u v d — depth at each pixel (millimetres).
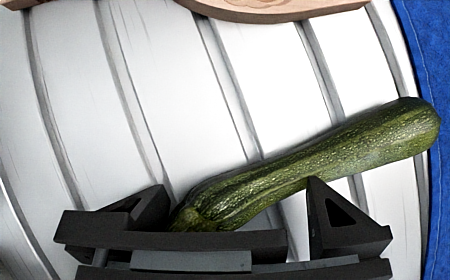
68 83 158
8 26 149
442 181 179
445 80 171
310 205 139
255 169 150
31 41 161
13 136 158
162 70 161
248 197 142
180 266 88
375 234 109
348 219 122
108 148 164
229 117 167
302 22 172
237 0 149
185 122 165
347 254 114
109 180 166
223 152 169
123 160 165
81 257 106
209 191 140
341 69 168
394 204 181
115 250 102
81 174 164
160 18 158
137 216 113
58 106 159
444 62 169
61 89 158
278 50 165
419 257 190
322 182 139
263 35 163
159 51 160
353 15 165
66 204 165
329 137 149
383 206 180
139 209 120
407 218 184
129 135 164
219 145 168
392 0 163
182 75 163
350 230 113
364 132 142
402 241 186
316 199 130
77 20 154
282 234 91
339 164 144
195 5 147
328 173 146
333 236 113
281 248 89
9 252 165
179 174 168
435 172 177
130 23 157
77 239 95
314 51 175
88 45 156
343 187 176
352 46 167
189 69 162
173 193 171
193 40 161
